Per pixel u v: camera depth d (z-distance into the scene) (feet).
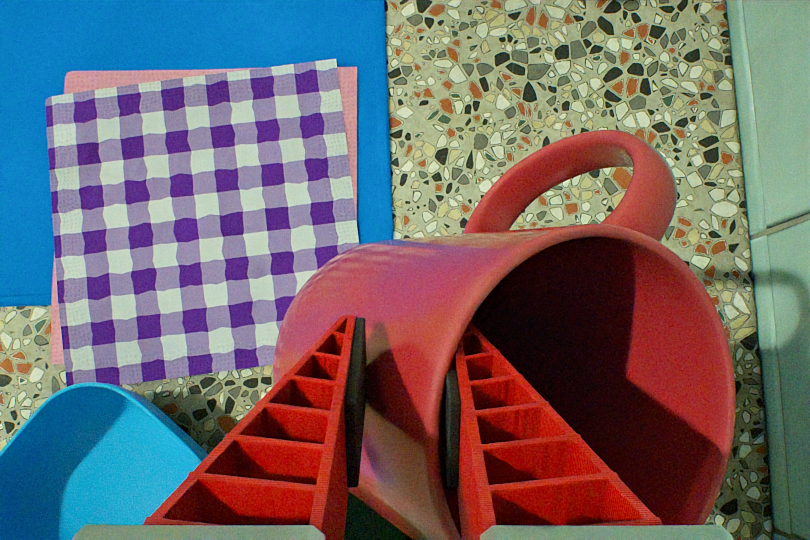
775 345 1.177
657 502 0.555
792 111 1.085
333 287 0.631
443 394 0.420
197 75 1.273
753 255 1.234
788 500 1.149
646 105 1.262
